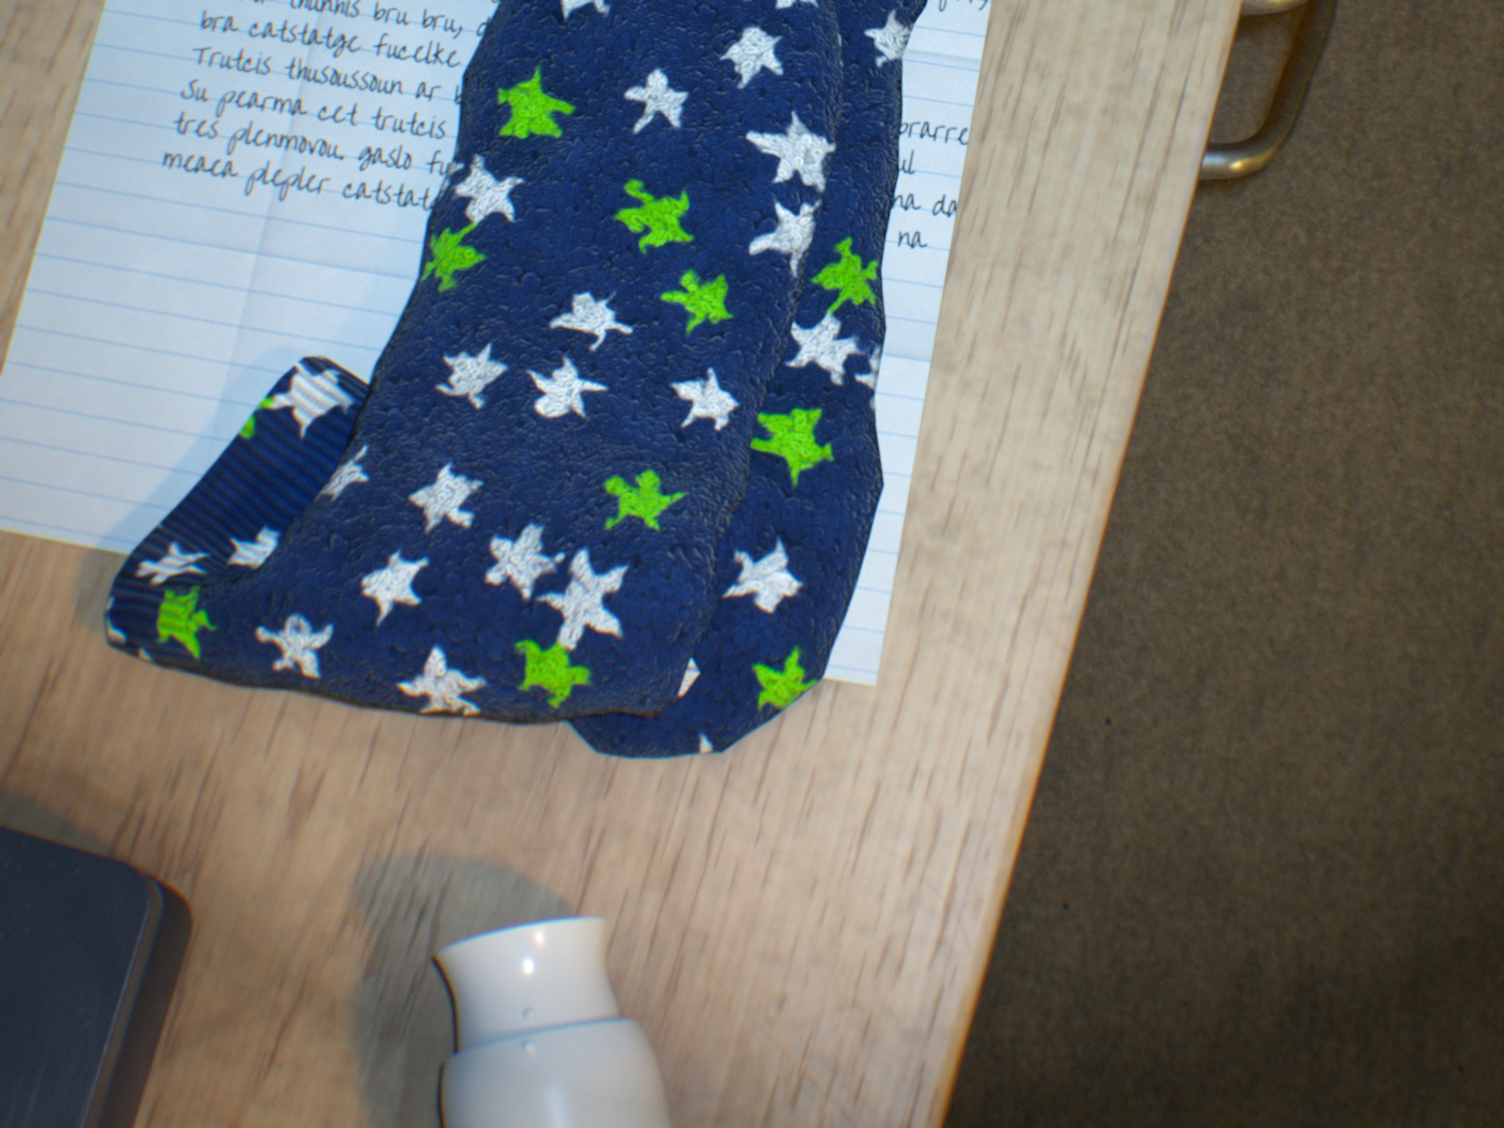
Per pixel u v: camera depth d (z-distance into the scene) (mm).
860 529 523
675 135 541
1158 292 546
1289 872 1217
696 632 494
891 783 511
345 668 496
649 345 526
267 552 520
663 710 509
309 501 525
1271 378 1303
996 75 564
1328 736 1239
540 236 536
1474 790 1228
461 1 572
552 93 547
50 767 515
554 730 516
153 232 555
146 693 520
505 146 544
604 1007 473
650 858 507
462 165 546
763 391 525
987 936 501
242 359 545
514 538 500
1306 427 1293
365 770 514
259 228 555
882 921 502
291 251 553
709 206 537
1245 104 1354
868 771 512
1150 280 547
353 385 533
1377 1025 1190
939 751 513
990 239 551
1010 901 1215
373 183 558
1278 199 1336
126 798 513
